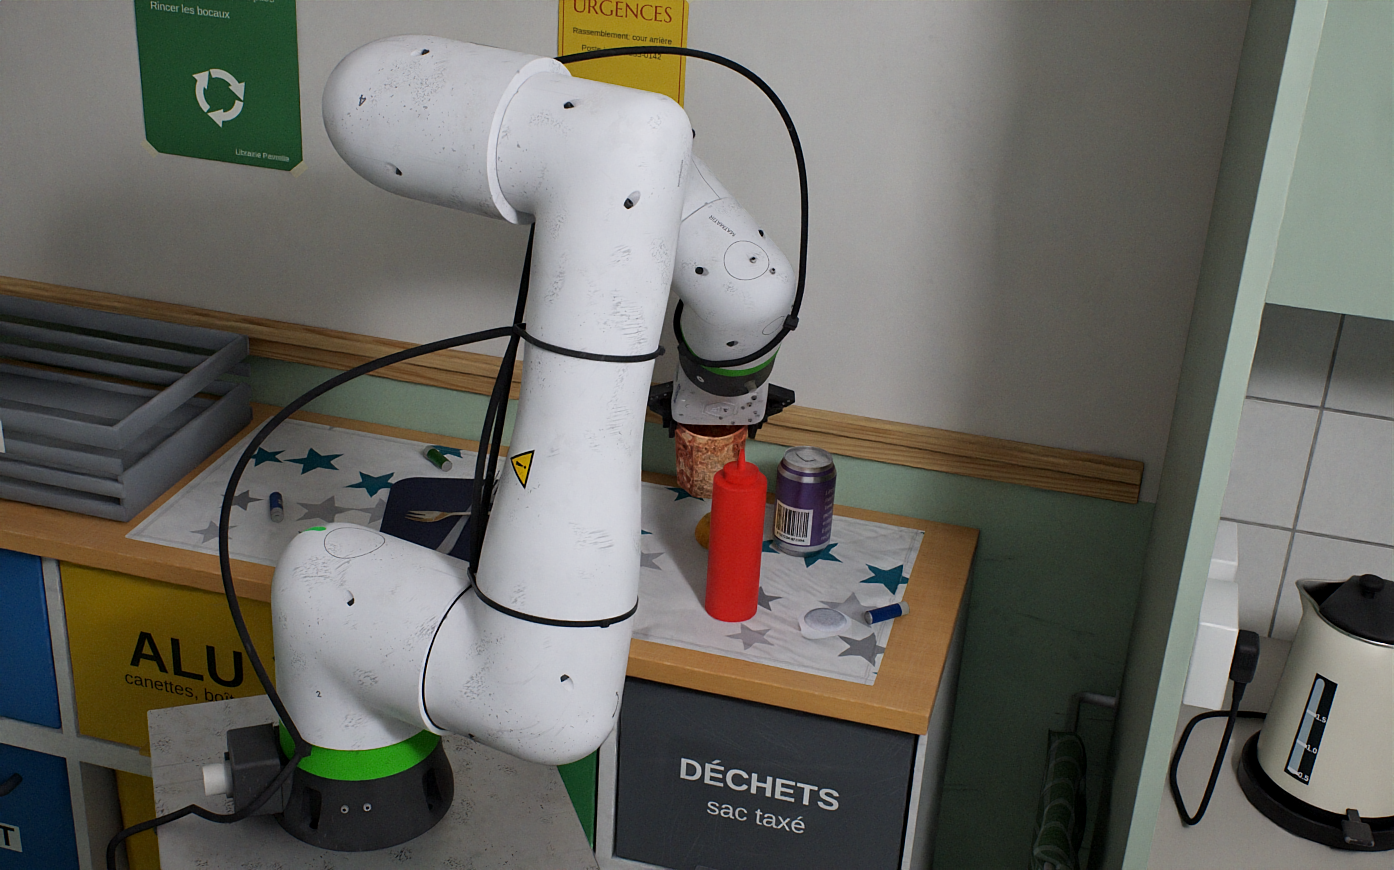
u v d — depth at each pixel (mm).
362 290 2128
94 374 2285
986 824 2195
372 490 2032
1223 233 1519
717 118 1915
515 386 2108
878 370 1985
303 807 1436
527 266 1368
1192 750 1768
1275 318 1827
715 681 1729
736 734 1773
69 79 2120
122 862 2184
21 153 2182
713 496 1766
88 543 1889
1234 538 1633
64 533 1905
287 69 2030
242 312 2189
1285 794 1661
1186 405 1653
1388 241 1452
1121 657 2048
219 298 2190
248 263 2157
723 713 1767
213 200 2134
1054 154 1830
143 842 2119
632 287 1220
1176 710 1376
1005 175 1854
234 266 2164
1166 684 1369
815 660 1753
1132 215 1834
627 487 1275
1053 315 1902
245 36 2027
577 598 1266
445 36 1964
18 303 2199
